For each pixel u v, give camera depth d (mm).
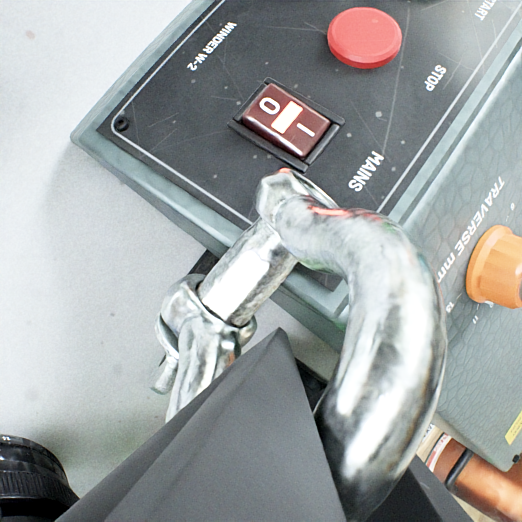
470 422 193
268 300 226
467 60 121
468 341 161
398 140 119
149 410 207
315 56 127
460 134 119
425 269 54
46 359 170
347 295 113
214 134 125
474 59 121
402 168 117
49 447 183
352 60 122
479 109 121
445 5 126
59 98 142
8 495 126
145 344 194
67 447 188
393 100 121
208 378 85
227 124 123
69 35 137
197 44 133
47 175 149
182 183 123
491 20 124
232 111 126
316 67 126
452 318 147
